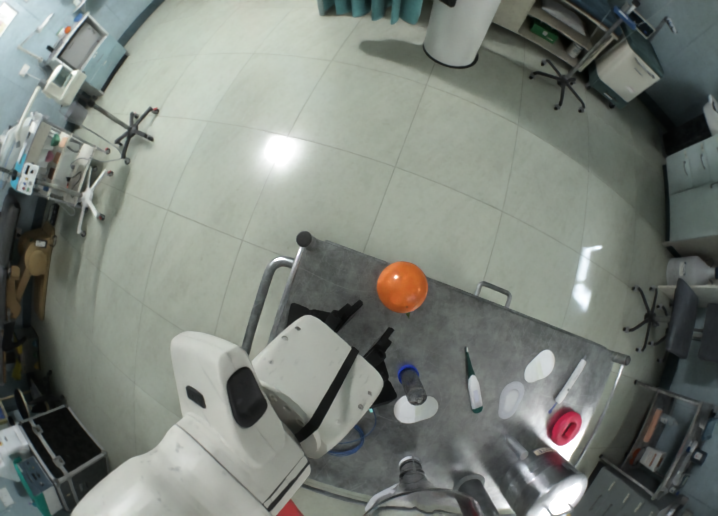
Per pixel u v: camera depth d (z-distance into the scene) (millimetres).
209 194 1345
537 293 1317
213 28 1410
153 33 1432
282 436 135
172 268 1330
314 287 464
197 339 131
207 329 1316
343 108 1360
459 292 463
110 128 1382
